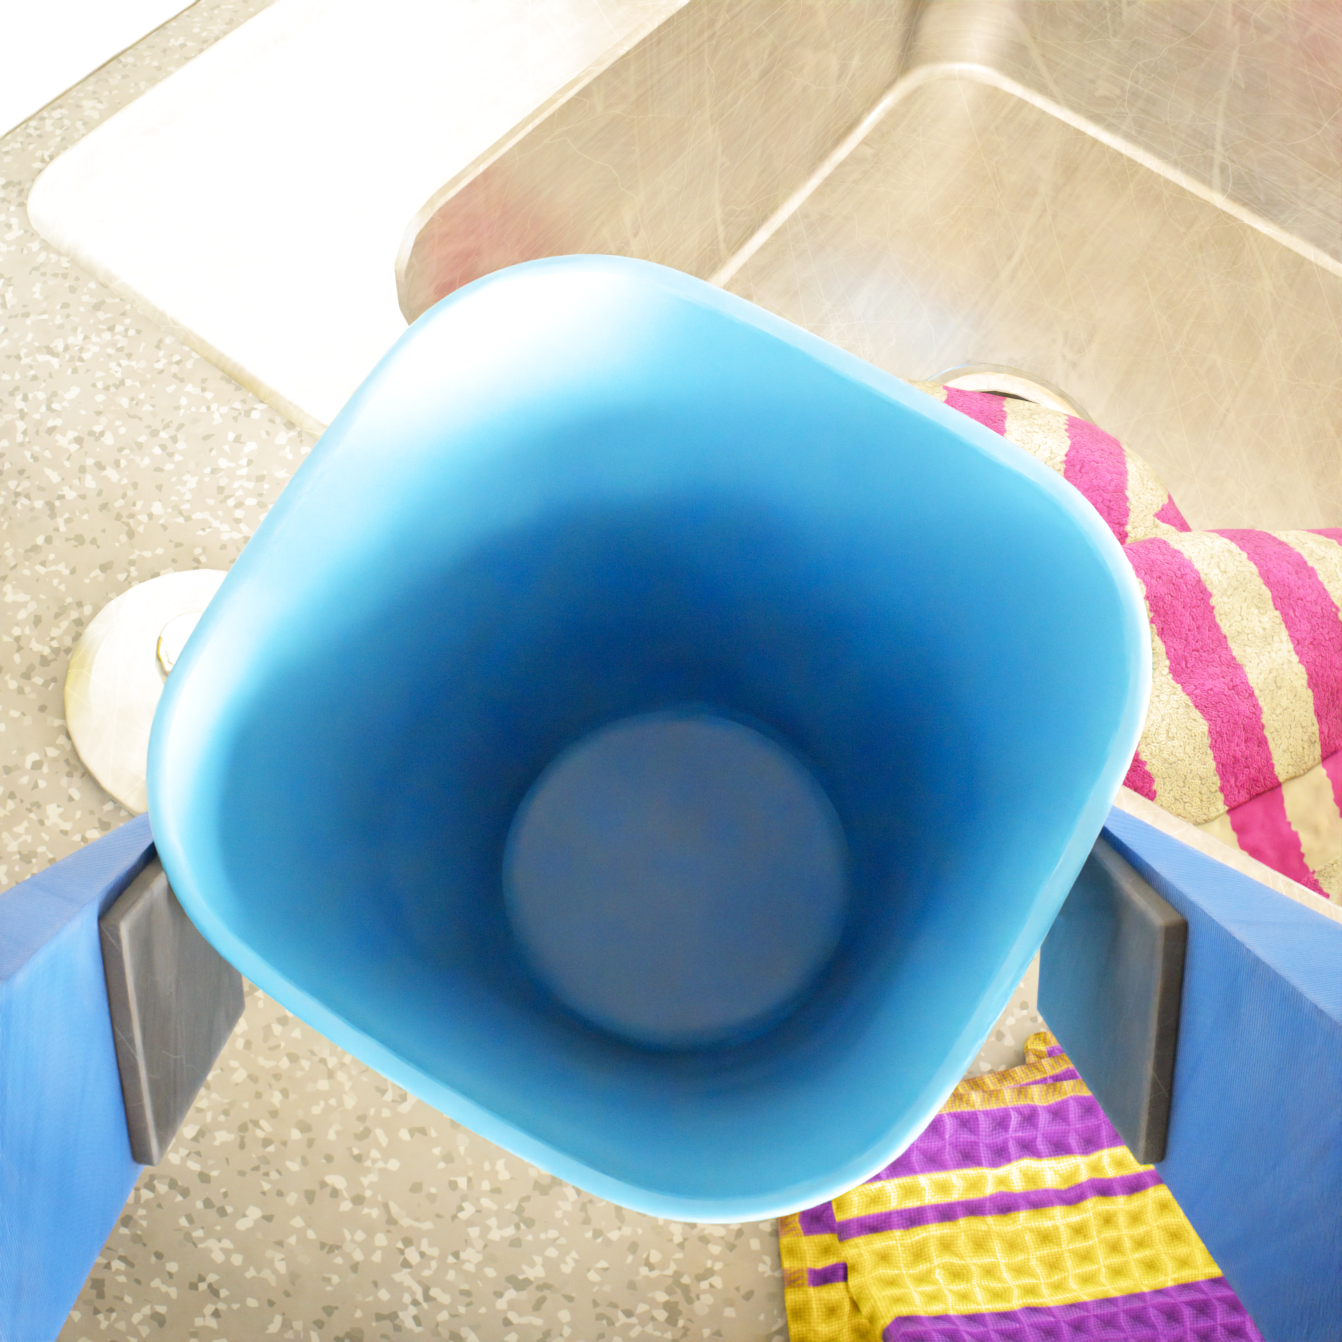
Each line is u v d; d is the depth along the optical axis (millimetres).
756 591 173
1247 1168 88
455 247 497
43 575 368
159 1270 265
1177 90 805
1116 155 830
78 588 368
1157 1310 280
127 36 494
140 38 500
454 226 491
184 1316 260
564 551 169
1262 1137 86
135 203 450
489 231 513
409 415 131
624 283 131
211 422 409
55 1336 75
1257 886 105
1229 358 748
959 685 156
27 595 363
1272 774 575
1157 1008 103
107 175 454
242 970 105
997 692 148
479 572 160
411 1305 274
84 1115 88
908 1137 103
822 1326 284
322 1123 297
